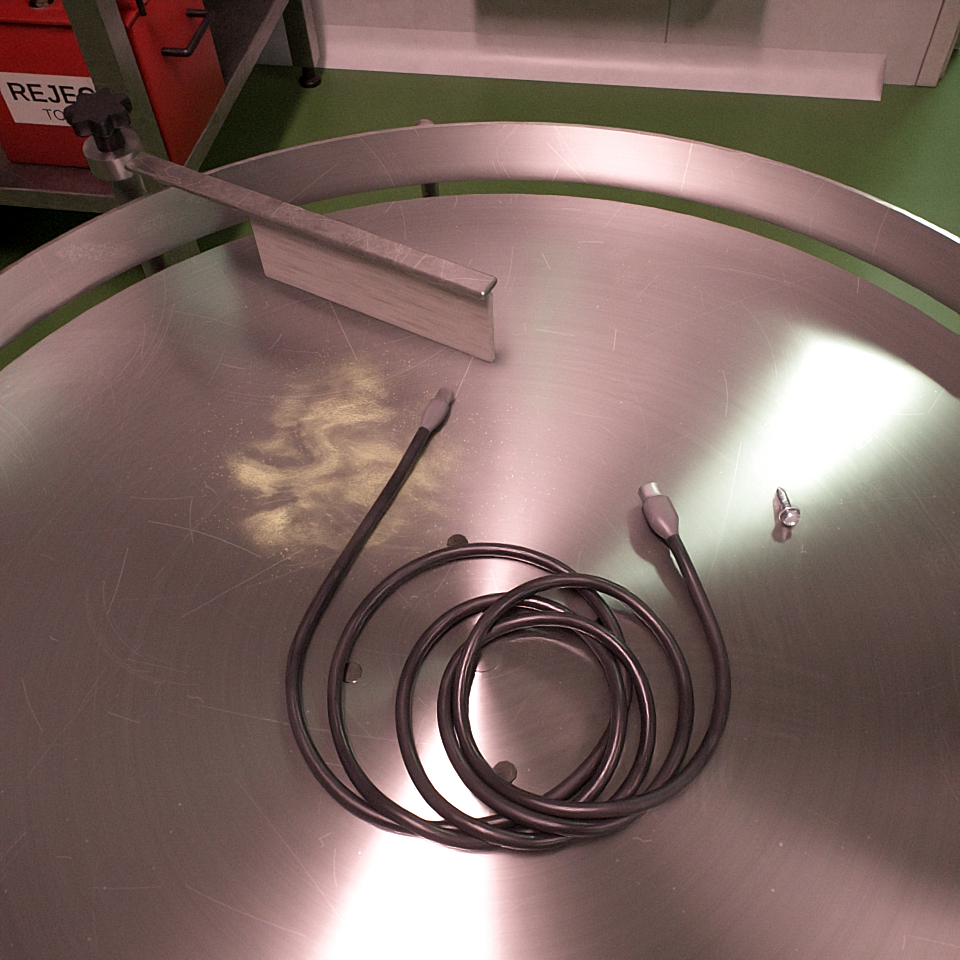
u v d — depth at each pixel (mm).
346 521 511
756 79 1743
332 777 426
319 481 527
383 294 570
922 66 1698
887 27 1659
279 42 1853
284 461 536
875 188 1570
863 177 1587
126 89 1144
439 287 540
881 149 1628
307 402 561
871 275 1453
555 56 1786
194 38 1223
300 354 583
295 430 549
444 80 1794
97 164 594
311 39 1729
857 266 1466
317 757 431
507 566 492
